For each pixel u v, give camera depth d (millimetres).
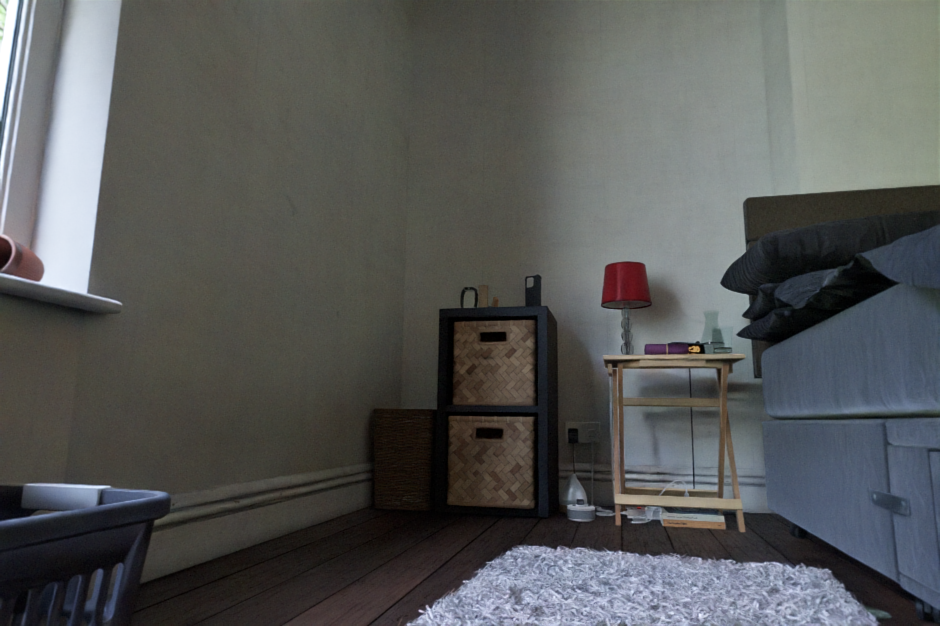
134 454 1284
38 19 1259
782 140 2457
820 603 1015
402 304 2916
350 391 2326
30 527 592
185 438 1436
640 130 2802
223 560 1497
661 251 2692
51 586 813
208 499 1486
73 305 1117
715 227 2655
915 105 2202
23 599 816
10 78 1214
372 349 2545
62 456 1118
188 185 1467
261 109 1781
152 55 1362
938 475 916
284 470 1856
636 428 2596
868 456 1176
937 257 776
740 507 2033
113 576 1196
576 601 1059
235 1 1670
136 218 1305
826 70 2294
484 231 2899
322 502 2040
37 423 1072
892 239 1645
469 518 2193
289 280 1911
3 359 1015
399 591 1251
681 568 1264
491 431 2584
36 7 1256
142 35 1335
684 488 2495
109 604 786
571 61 2936
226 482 1581
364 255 2488
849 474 1274
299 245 1977
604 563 1303
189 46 1483
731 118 2715
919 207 2072
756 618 974
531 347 2302
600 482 2574
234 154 1649
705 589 1127
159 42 1385
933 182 2147
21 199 1214
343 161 2315
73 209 1218
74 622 671
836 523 1358
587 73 2907
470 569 1443
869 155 2211
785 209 2172
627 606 1014
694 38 2814
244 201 1688
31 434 1060
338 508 2154
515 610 990
